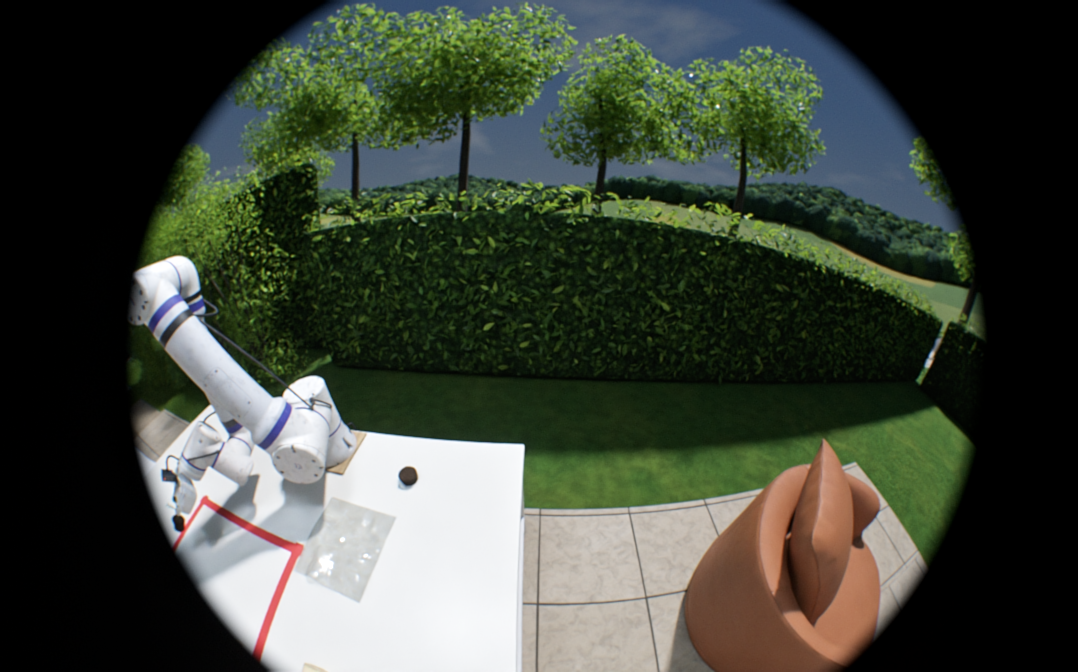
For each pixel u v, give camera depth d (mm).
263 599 296
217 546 335
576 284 2117
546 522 1358
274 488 608
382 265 1979
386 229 1837
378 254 1930
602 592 1011
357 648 306
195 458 336
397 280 2022
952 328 1830
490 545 630
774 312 2142
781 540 639
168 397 1398
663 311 2231
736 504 1411
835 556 414
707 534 1255
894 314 2160
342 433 798
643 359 2462
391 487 745
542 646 773
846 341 2381
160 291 206
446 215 1857
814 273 1997
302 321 2595
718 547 916
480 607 476
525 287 2051
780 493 799
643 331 2323
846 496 546
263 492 577
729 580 672
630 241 1948
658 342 2377
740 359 2480
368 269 1950
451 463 868
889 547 778
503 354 2417
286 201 1873
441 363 2455
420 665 319
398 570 519
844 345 2410
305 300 2383
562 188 2017
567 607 945
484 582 535
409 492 742
